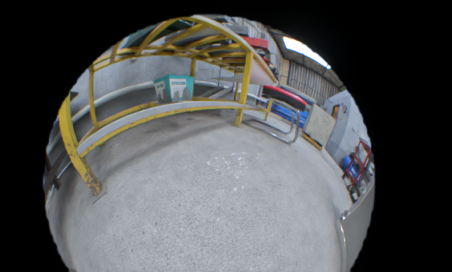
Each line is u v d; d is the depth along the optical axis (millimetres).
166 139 510
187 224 230
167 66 588
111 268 104
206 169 365
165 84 304
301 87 2281
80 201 183
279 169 420
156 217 231
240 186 326
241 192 309
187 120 782
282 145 658
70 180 221
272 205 283
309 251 163
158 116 294
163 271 147
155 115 283
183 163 378
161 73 625
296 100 414
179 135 550
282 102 521
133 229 196
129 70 338
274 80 717
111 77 244
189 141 502
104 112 464
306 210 271
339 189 410
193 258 178
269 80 722
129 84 476
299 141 965
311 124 987
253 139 617
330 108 1152
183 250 188
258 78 600
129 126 233
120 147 455
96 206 202
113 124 182
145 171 334
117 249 148
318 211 265
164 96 368
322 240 174
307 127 1084
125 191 267
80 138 346
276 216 257
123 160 371
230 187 319
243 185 330
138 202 250
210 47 309
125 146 461
